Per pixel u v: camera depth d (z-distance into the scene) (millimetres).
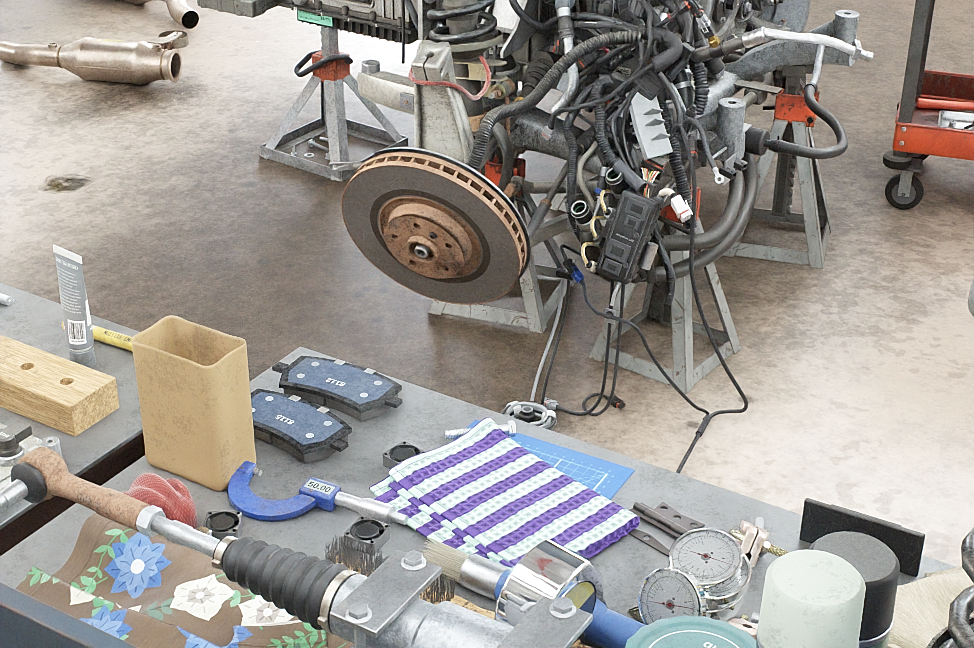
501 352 3391
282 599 1138
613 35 2953
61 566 1369
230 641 1254
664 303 3319
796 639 966
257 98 4718
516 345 3418
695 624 1181
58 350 1817
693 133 3076
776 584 971
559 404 3206
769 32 2849
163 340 1486
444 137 2908
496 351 3394
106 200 4067
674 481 1489
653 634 1172
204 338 1471
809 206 3720
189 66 4961
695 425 3140
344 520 1431
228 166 4266
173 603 1280
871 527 1363
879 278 3708
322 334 3455
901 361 3368
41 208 4022
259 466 1507
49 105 4657
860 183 4193
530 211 3550
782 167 3764
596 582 1232
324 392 1591
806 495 2931
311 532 1415
